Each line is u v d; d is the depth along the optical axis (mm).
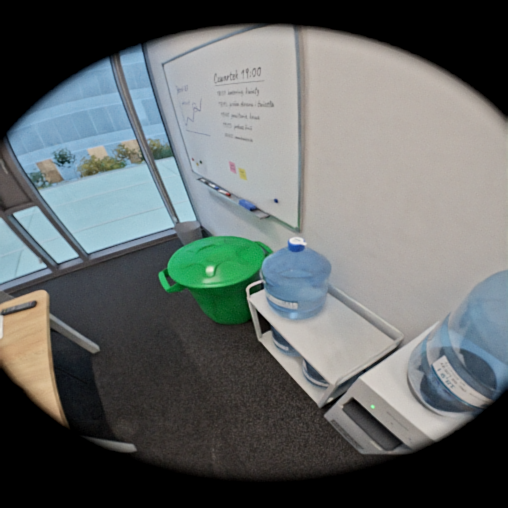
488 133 414
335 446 1090
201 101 1291
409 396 538
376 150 654
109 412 1281
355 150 710
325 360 952
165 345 1677
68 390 1391
